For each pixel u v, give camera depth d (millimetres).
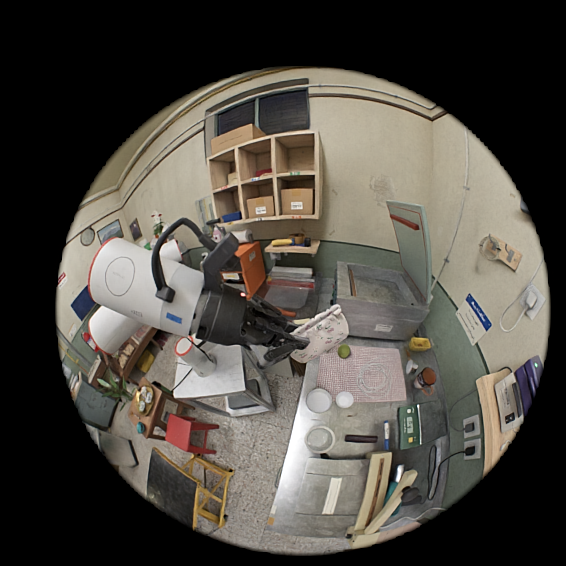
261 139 347
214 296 129
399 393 482
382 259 930
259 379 1271
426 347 582
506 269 133
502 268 152
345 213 771
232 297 146
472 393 230
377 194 626
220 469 575
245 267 819
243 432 978
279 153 446
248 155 477
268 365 160
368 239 857
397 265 926
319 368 608
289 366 1178
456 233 376
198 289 116
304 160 554
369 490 173
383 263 949
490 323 221
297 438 393
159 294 82
